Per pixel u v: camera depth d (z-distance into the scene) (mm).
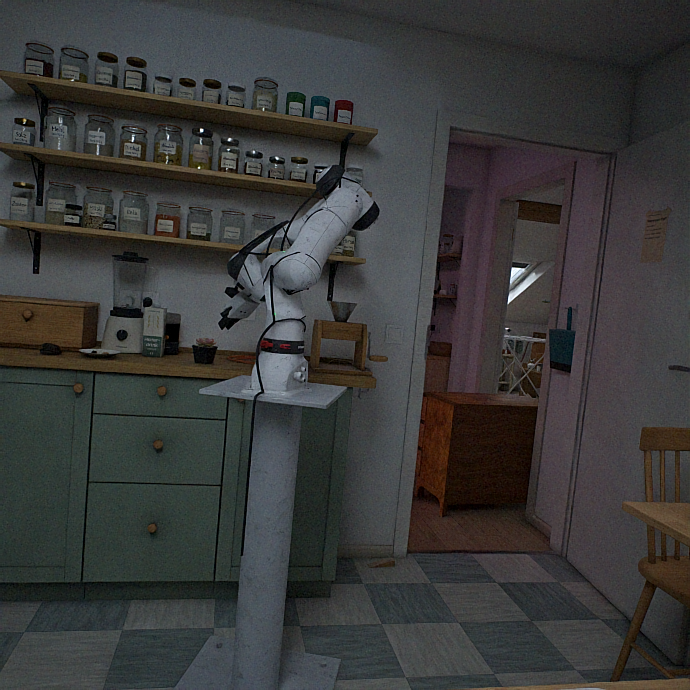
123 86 2337
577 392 2902
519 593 2503
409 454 2705
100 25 2300
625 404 2498
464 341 4429
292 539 2209
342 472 2217
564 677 1942
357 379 2173
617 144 2768
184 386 2073
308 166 2508
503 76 2642
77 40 2289
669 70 2560
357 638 2055
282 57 2446
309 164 2508
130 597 2166
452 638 2111
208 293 2475
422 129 2591
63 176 2324
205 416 2097
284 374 1526
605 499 2588
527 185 3711
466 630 2173
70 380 1996
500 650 2064
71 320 2122
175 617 2080
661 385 2270
